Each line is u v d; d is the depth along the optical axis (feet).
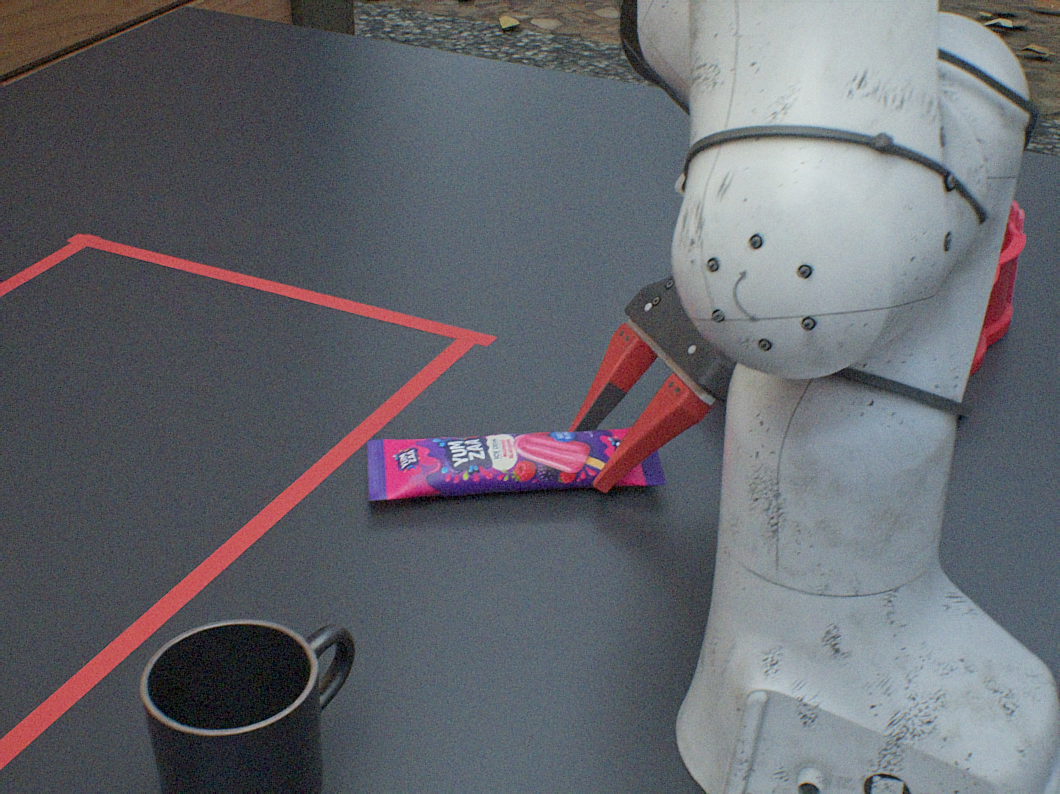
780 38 2.128
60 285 4.552
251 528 3.551
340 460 3.780
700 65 2.241
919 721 2.625
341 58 6.147
